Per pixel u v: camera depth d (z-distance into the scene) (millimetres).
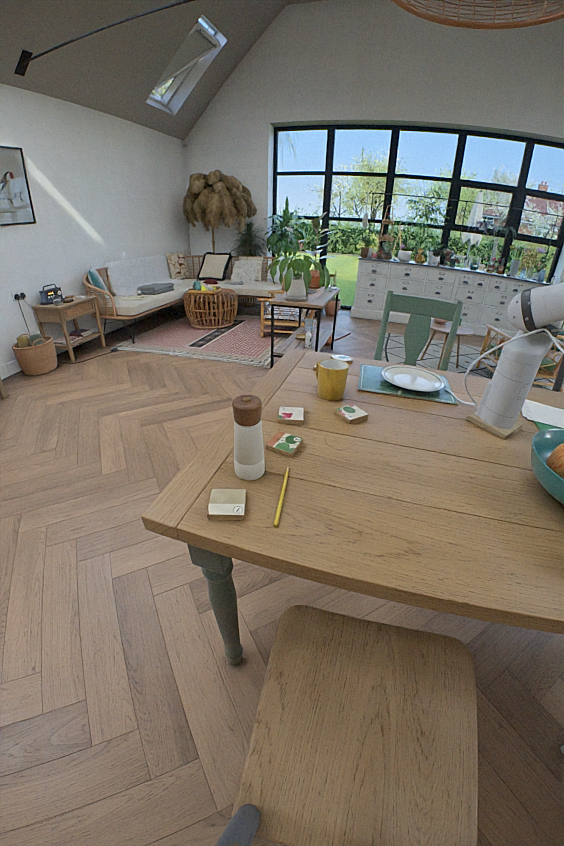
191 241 5274
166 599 1131
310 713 506
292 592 1178
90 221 3326
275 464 638
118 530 1388
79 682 859
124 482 1656
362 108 3595
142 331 4046
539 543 472
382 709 509
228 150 4334
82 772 662
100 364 3068
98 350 3428
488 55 2833
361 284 4640
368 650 602
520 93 2951
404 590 414
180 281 4780
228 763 722
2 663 865
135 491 1604
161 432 2067
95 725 766
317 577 454
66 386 2638
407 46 3040
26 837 514
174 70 3361
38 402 2388
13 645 920
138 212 3994
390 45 3085
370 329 4327
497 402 731
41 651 921
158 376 2821
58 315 2879
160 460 1824
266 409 822
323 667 575
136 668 918
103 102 2862
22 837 512
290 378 989
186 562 1272
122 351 3390
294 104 3777
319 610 677
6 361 2799
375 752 451
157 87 3558
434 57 3027
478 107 3194
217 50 3220
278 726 488
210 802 642
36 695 806
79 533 1357
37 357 2754
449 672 557
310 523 513
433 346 3801
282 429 745
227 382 2733
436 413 831
